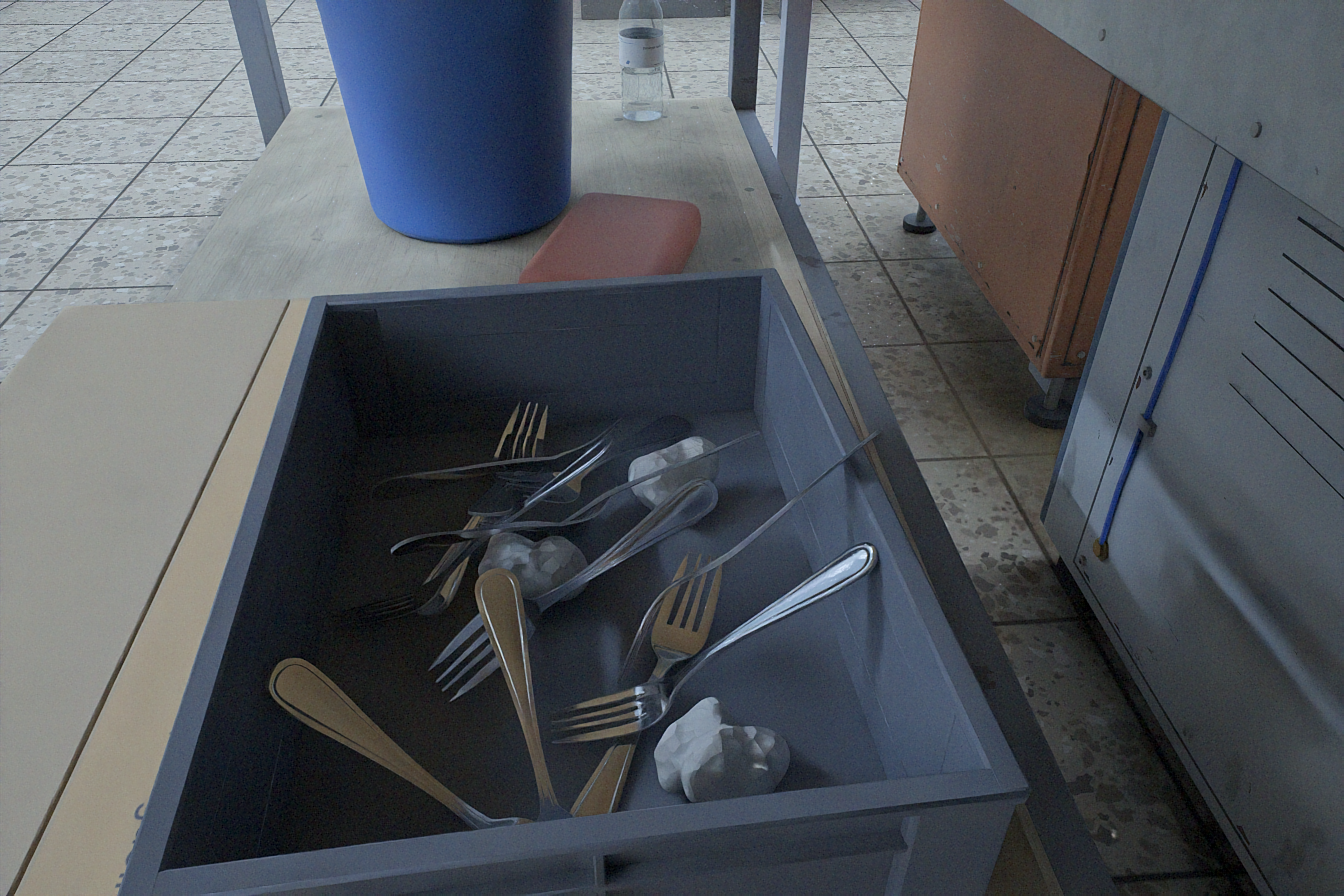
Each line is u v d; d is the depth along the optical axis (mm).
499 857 322
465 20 939
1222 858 741
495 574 489
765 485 641
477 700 502
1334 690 587
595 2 2658
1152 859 740
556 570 532
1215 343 681
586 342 659
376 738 432
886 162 1858
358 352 640
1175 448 733
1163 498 752
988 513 1053
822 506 544
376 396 661
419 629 541
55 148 1899
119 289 1450
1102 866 532
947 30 1348
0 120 2020
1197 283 691
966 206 1308
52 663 540
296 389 539
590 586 567
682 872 346
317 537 546
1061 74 1034
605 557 533
